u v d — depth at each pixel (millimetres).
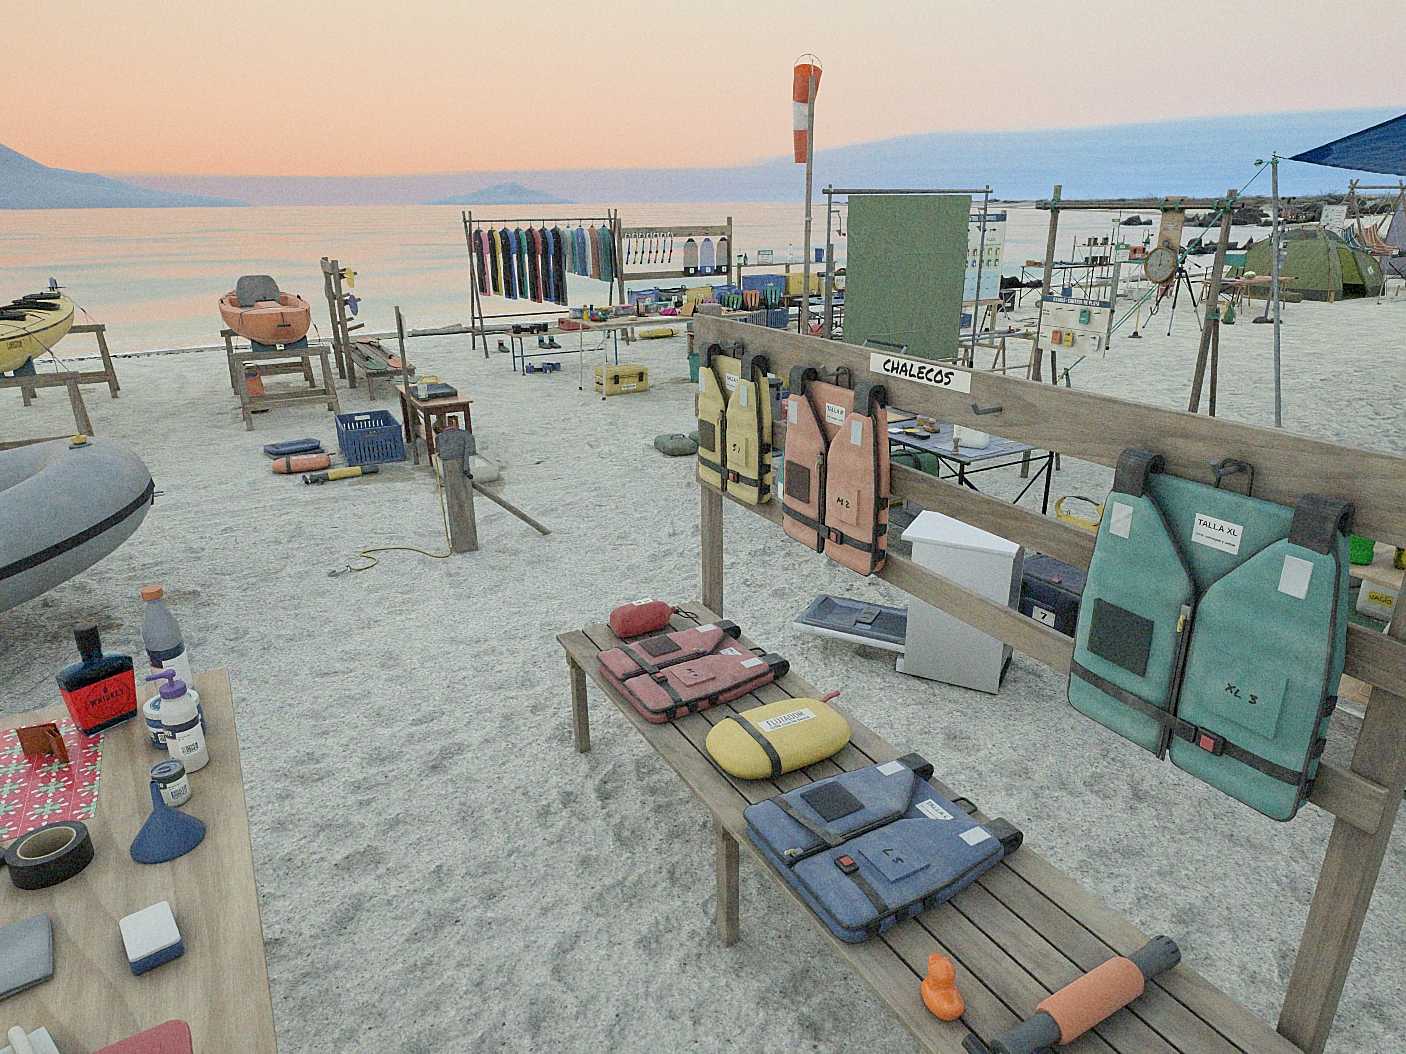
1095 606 1673
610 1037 2055
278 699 3474
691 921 2385
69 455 3797
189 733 1739
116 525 3719
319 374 10141
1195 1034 1577
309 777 2998
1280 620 1381
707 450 2901
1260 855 2607
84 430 6373
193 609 4255
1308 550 1327
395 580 4565
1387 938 2312
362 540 5113
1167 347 11499
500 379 9766
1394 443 6943
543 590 4432
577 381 9621
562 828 2744
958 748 3128
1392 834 2688
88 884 1474
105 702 1894
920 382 2078
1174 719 1560
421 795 2902
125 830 1601
